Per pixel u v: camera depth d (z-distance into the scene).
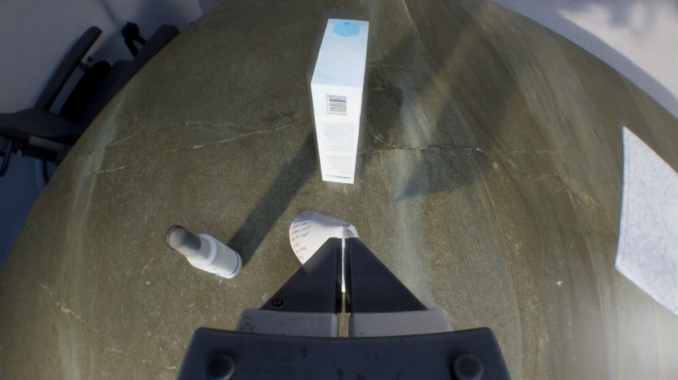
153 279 0.276
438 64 0.403
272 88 0.384
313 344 0.051
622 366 0.210
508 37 0.446
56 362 0.223
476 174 0.324
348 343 0.051
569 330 0.241
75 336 0.241
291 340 0.051
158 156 0.343
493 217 0.301
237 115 0.366
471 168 0.327
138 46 1.344
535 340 0.241
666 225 0.279
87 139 0.364
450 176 0.323
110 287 0.270
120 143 0.356
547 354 0.233
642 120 0.374
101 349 0.238
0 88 0.700
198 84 0.396
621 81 0.419
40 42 0.794
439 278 0.276
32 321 0.241
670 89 0.559
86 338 0.242
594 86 0.403
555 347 0.235
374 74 0.392
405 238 0.294
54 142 0.530
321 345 0.050
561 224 0.294
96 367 0.228
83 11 0.918
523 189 0.315
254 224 0.303
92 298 0.263
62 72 0.747
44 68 0.876
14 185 0.931
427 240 0.293
